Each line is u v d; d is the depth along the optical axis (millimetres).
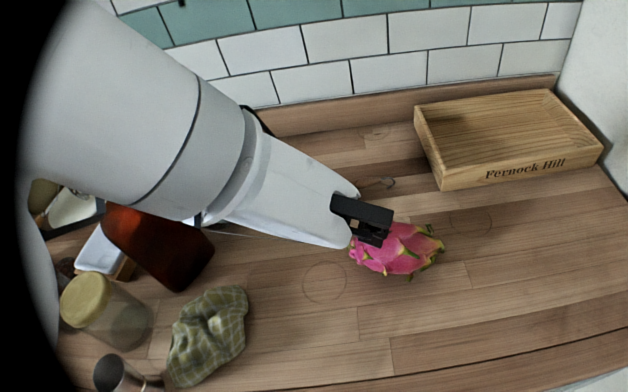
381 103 647
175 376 353
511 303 405
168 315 425
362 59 585
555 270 429
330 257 473
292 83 603
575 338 365
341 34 546
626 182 514
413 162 597
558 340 366
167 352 389
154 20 480
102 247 479
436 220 503
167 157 124
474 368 356
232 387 358
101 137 102
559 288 411
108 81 99
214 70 563
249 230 518
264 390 357
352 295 430
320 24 528
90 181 111
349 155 624
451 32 564
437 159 529
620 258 430
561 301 399
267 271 464
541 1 536
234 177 163
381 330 396
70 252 510
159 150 121
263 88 604
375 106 650
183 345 368
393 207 528
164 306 434
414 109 642
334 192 214
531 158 514
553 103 630
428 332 390
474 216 503
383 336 391
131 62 107
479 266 444
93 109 97
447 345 377
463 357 366
